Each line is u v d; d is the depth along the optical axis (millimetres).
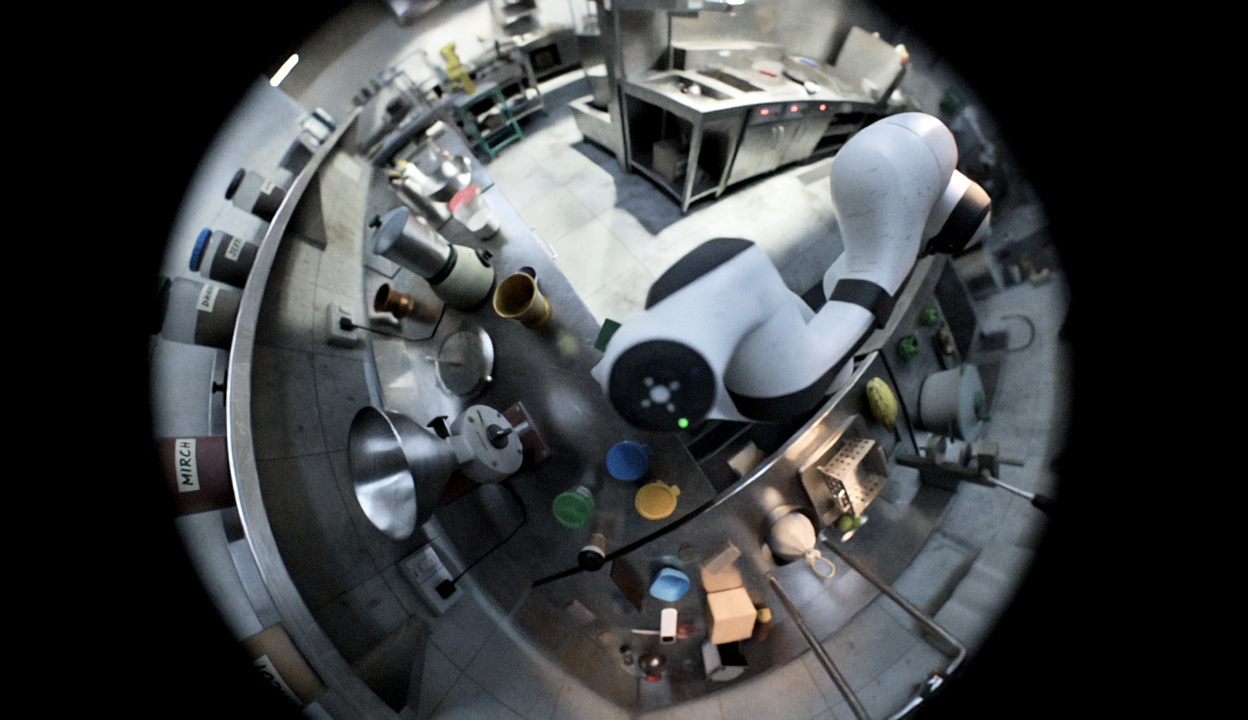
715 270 136
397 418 184
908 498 383
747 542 477
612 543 525
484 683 196
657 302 160
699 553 492
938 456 254
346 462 316
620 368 133
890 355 458
